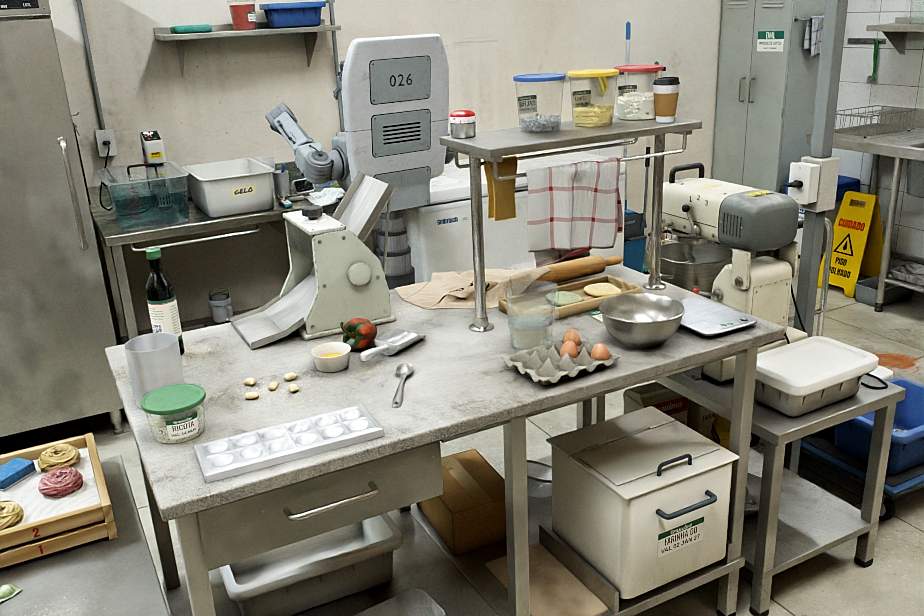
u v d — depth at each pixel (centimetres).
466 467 254.8
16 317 319.3
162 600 164.8
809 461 315.6
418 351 200.0
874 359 228.4
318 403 176.0
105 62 374.2
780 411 225.5
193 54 390.5
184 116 396.4
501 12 458.2
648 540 208.1
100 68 373.9
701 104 543.6
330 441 156.9
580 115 209.5
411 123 322.7
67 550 181.7
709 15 526.0
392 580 228.2
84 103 374.9
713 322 204.4
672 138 540.3
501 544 241.1
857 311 458.0
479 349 199.6
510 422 179.4
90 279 328.0
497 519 239.1
